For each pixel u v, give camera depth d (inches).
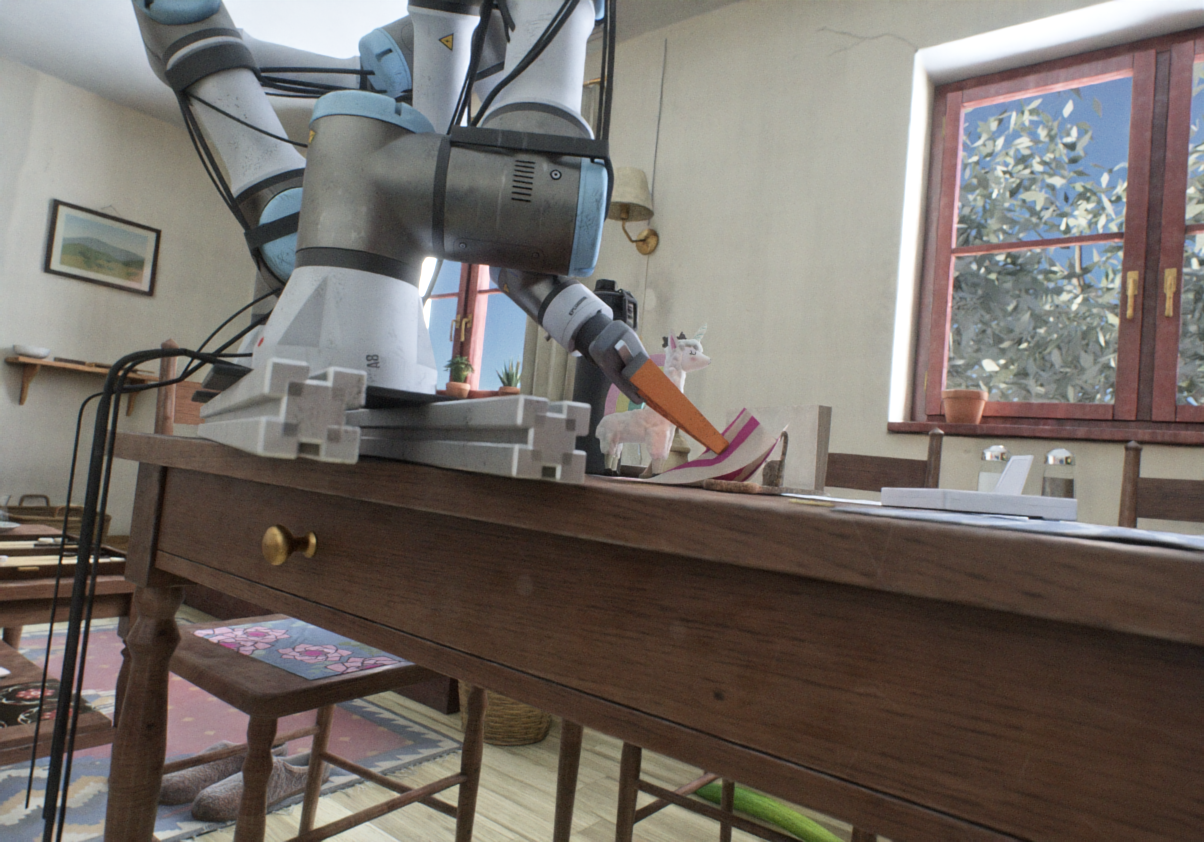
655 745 15.20
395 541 20.90
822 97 94.61
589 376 37.60
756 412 37.55
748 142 100.51
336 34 122.04
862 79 91.60
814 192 93.93
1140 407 78.06
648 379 27.48
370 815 41.17
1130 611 9.52
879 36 90.81
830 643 13.21
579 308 29.24
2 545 67.02
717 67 104.77
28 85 144.51
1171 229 77.24
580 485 15.29
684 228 105.42
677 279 105.28
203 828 55.78
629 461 107.14
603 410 37.39
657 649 15.37
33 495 146.64
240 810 35.22
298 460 21.77
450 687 85.68
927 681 12.18
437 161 20.21
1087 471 73.21
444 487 17.78
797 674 13.52
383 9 113.77
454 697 86.23
